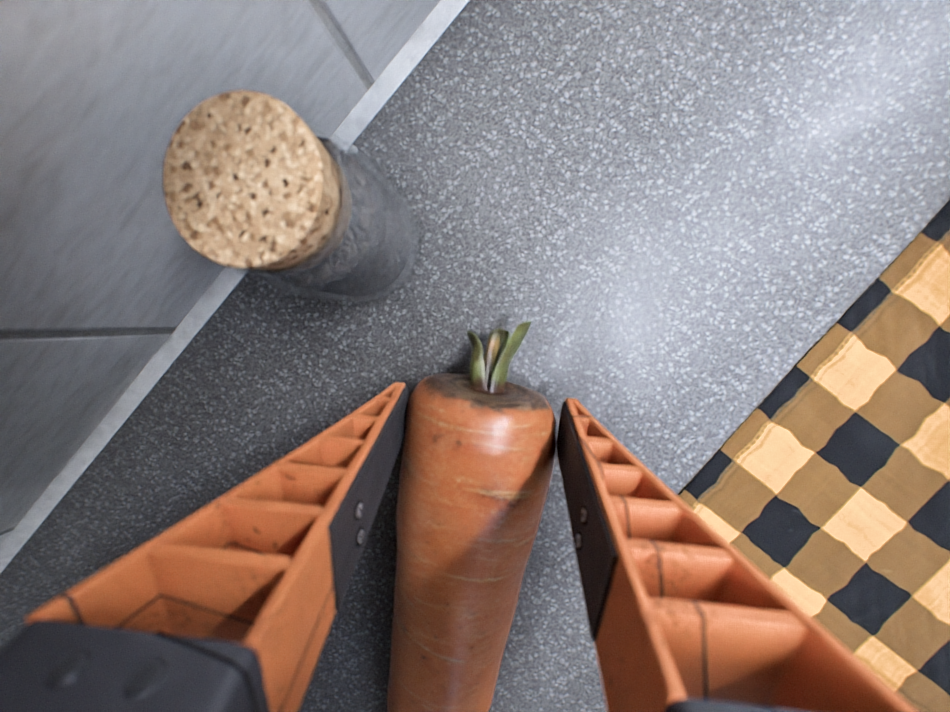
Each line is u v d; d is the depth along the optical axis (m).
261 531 0.092
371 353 0.197
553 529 0.193
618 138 0.176
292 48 0.139
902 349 0.168
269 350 0.203
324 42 0.147
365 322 0.196
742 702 0.080
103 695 0.054
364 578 0.207
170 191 0.112
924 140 0.162
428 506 0.141
